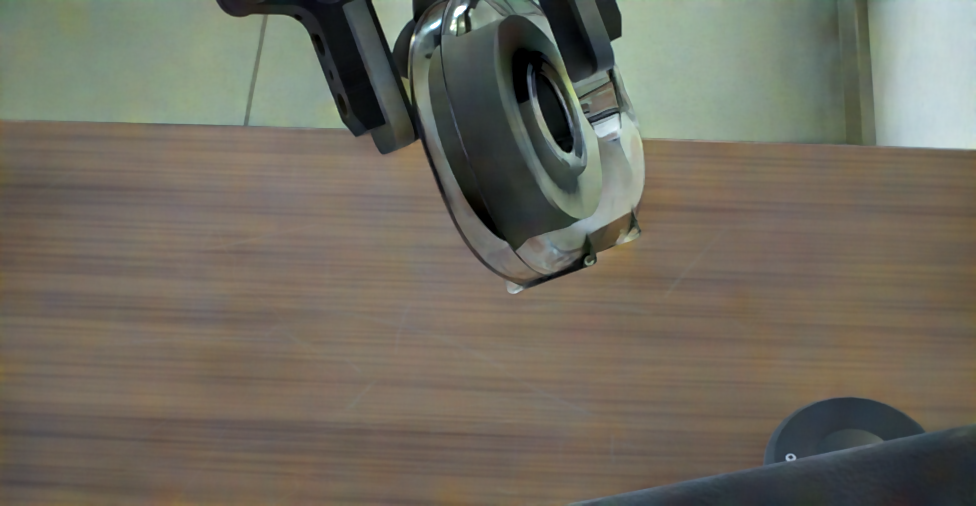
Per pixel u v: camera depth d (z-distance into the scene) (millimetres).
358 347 791
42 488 755
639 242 819
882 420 747
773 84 1951
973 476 226
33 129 860
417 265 814
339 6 617
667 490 226
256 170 845
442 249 819
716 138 1912
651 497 225
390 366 786
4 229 828
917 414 769
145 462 761
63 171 846
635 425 768
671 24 2000
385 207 832
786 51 1977
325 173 843
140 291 809
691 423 768
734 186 836
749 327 794
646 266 812
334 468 759
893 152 846
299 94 1953
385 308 802
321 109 1941
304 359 788
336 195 836
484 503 749
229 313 802
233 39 1997
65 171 846
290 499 751
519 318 798
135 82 1965
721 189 835
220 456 762
